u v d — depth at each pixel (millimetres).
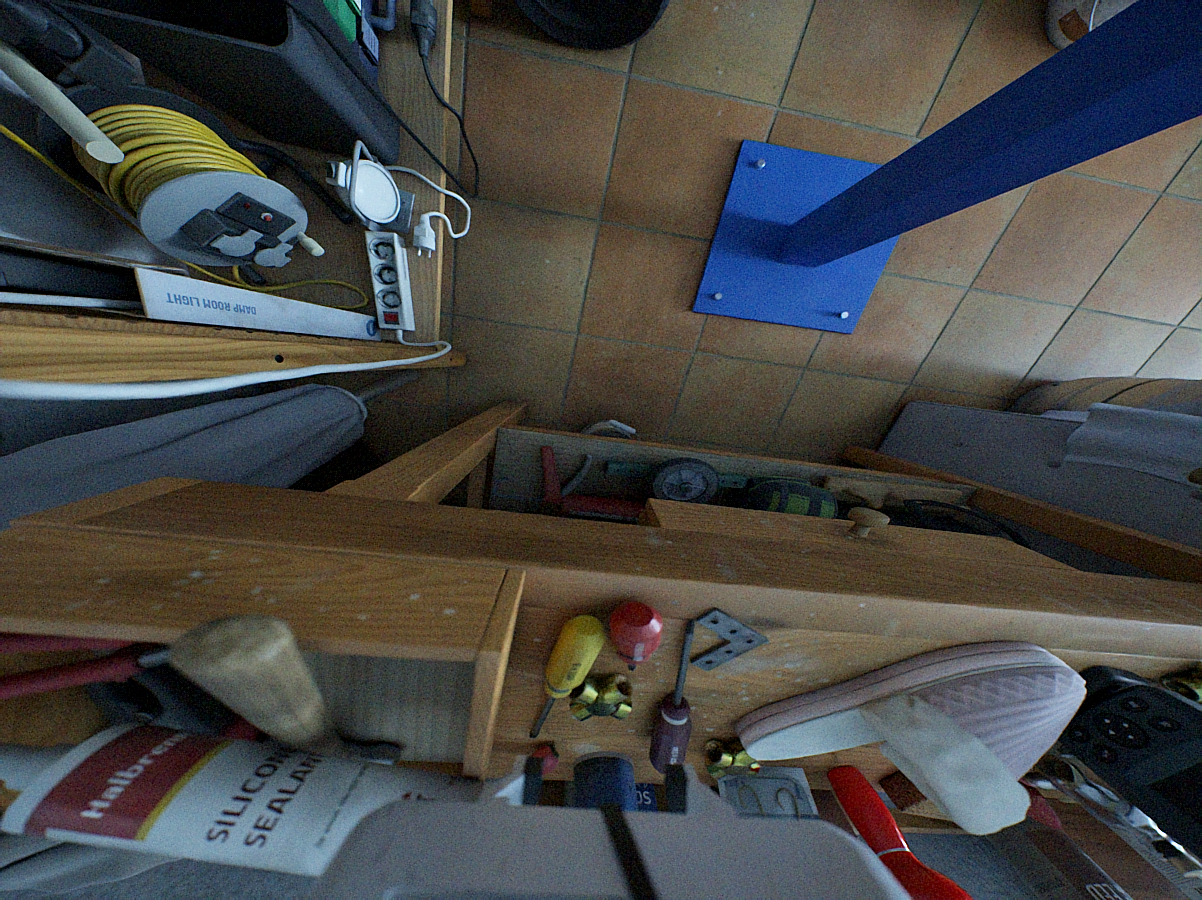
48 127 414
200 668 118
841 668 292
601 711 272
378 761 286
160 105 446
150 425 483
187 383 169
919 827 440
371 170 568
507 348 963
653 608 239
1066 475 734
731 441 1105
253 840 169
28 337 201
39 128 412
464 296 904
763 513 401
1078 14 679
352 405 752
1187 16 289
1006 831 400
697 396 1038
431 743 307
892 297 937
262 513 252
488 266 877
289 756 199
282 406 610
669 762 291
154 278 345
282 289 703
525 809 151
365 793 189
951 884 272
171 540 213
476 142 773
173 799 170
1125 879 418
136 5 382
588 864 128
